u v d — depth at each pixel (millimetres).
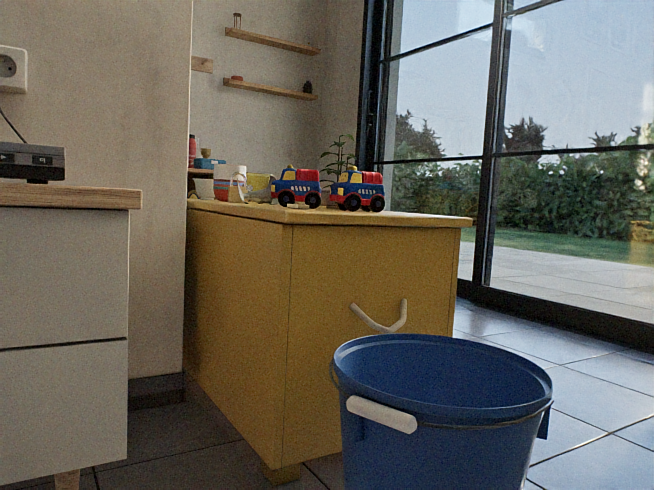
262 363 818
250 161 3398
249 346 865
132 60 970
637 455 962
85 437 621
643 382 1393
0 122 865
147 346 1049
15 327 567
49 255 577
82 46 920
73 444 615
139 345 1040
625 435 1048
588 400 1238
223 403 983
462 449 531
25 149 573
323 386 826
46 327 584
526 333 1887
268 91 3336
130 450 882
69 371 603
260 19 3321
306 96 3446
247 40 3281
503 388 725
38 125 897
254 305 845
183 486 782
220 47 3197
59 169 595
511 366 717
